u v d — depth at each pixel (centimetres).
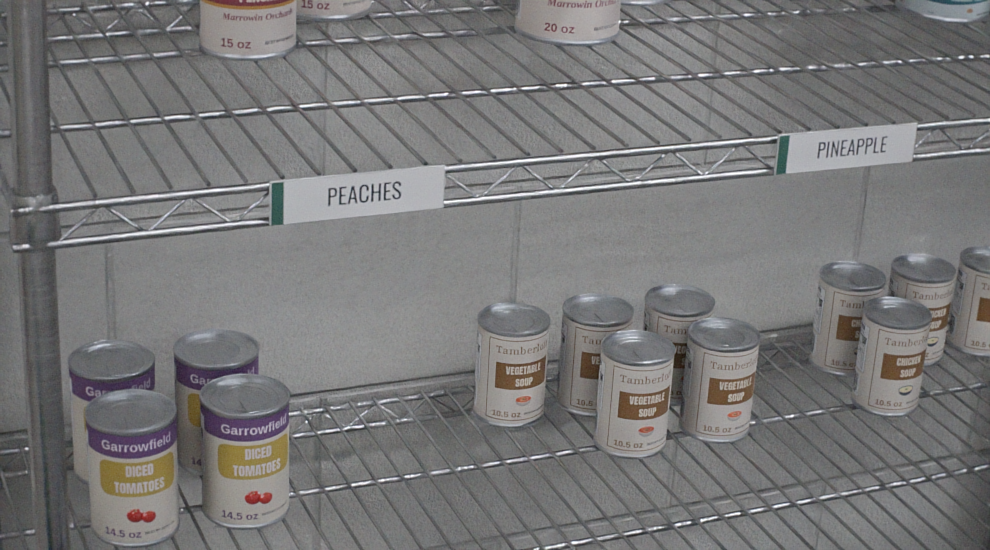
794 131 197.7
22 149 117.6
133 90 168.4
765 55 192.6
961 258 202.0
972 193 210.4
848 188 203.4
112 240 121.8
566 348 185.0
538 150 186.9
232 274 179.5
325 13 157.8
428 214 185.0
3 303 171.6
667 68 188.8
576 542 165.8
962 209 210.8
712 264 200.4
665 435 180.6
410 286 187.5
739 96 193.3
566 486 204.7
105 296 175.3
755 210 199.8
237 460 160.9
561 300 194.9
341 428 181.5
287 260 181.2
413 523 199.0
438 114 181.1
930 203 208.6
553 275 193.3
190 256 177.1
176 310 178.7
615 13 156.2
